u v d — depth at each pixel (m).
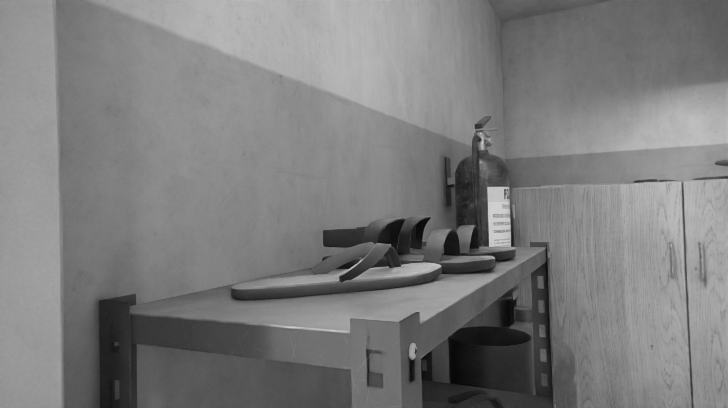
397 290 0.548
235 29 0.684
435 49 1.437
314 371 0.831
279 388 0.747
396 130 1.168
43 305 0.301
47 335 0.302
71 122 0.478
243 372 0.678
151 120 0.557
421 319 0.402
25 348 0.292
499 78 2.205
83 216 0.485
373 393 0.356
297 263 0.796
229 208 0.662
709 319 1.554
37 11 0.304
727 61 1.917
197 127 0.617
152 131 0.558
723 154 1.921
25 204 0.293
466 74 1.726
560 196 1.733
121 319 0.467
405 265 0.642
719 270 1.543
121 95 0.525
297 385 0.787
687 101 1.970
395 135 1.162
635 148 2.044
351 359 0.363
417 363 0.374
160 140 0.567
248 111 0.702
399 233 0.793
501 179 1.366
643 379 1.629
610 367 1.669
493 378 1.170
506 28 2.264
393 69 1.163
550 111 2.183
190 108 0.608
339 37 0.940
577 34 2.138
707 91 1.943
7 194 0.285
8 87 0.288
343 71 0.950
